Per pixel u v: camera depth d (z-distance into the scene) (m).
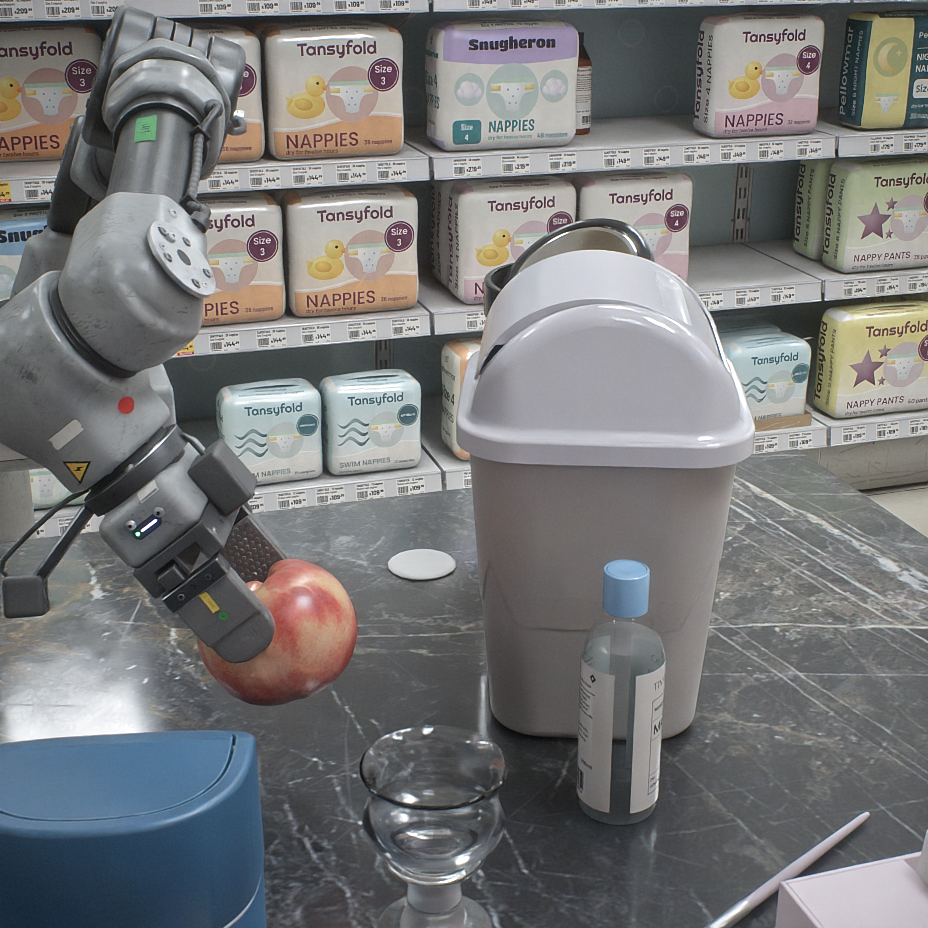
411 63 3.198
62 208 1.530
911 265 3.339
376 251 2.934
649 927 0.796
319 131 2.813
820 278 3.273
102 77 1.079
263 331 2.897
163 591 0.842
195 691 1.026
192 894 0.634
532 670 0.945
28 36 2.724
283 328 2.908
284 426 2.919
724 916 0.790
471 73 2.866
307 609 0.864
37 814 0.621
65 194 1.520
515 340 0.872
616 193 3.049
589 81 3.107
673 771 0.936
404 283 2.980
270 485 2.967
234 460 0.872
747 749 0.960
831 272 3.324
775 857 0.853
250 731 0.978
